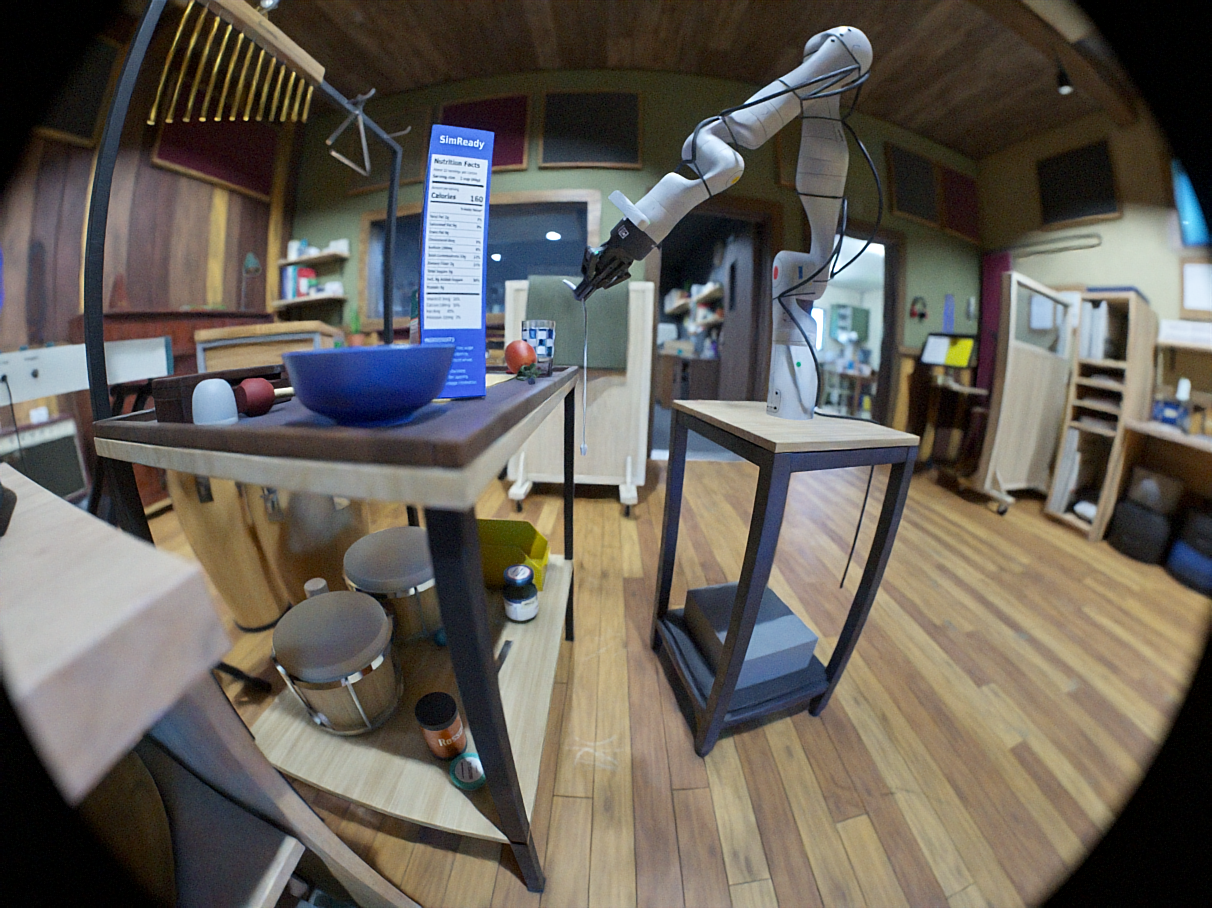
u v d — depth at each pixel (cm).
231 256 200.2
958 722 56.2
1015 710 51.0
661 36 184.3
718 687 60.5
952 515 177.1
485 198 35.7
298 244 258.8
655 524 185.0
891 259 258.3
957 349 225.6
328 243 264.8
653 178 249.5
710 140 46.3
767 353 276.8
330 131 238.1
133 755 11.3
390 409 24.9
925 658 81.1
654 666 94.9
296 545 68.9
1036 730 42.1
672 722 75.8
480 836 30.4
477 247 36.7
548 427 197.0
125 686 5.2
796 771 57.9
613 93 227.7
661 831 48.9
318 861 16.8
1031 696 52.2
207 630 9.5
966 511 180.4
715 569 144.2
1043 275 175.5
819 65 35.5
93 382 19.0
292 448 18.1
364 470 18.2
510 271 698.9
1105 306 100.8
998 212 208.7
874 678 79.3
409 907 21.0
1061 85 60.6
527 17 166.0
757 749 65.6
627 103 229.7
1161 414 72.6
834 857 36.8
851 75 35.6
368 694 42.2
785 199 247.6
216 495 70.6
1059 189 133.4
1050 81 82.0
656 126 238.5
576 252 607.6
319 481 18.5
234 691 61.3
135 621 6.4
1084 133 91.2
